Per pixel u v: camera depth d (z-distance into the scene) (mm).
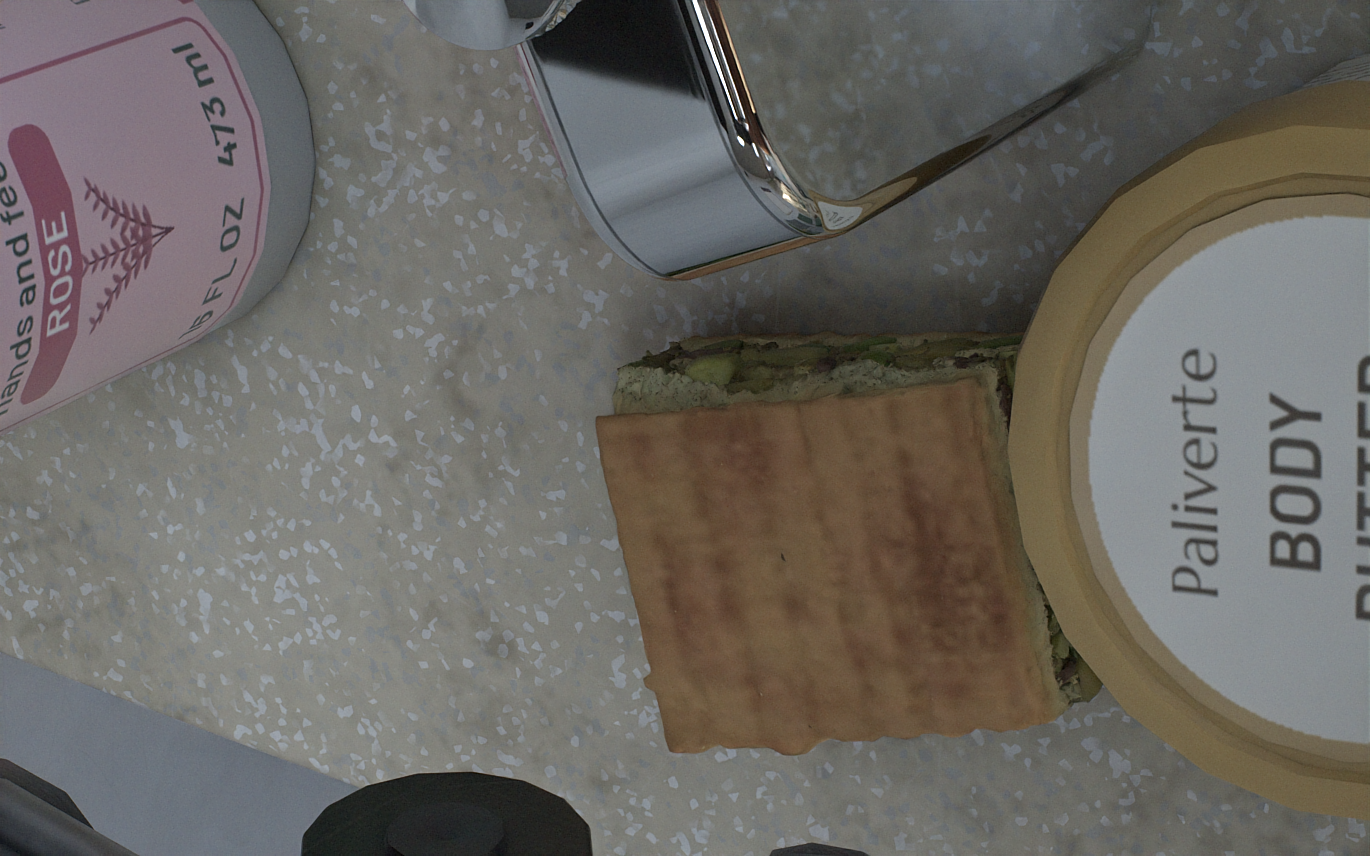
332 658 470
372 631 464
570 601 444
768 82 284
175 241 412
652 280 421
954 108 312
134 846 728
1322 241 309
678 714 402
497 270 432
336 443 456
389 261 441
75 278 393
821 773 433
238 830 771
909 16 308
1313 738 327
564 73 288
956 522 374
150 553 481
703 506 390
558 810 125
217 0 430
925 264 400
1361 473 315
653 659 401
